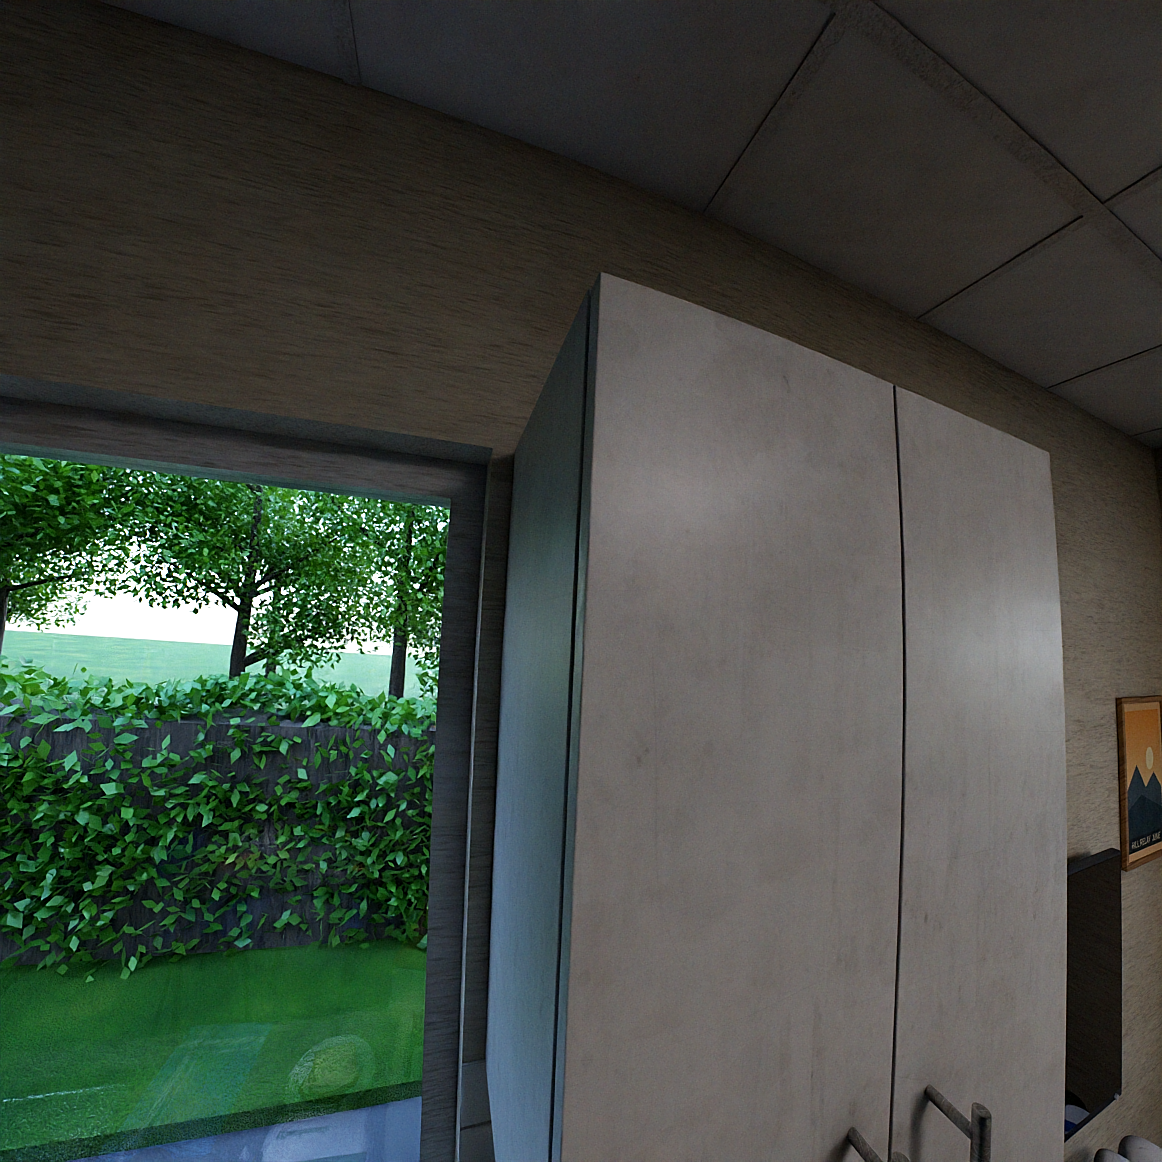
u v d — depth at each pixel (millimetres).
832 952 283
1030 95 489
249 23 472
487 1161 487
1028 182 591
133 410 478
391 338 534
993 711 363
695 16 460
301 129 513
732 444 284
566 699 259
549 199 622
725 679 269
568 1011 222
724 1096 248
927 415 360
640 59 507
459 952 567
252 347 480
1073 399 1111
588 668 240
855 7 433
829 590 303
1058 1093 366
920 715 328
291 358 494
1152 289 736
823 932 281
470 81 539
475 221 582
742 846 264
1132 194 578
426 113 570
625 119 578
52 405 461
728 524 278
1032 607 397
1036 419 1047
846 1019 283
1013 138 535
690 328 281
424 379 545
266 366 484
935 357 909
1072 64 454
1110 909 898
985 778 353
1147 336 851
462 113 579
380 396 525
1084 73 459
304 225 508
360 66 521
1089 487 1126
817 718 291
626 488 256
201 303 464
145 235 448
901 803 318
